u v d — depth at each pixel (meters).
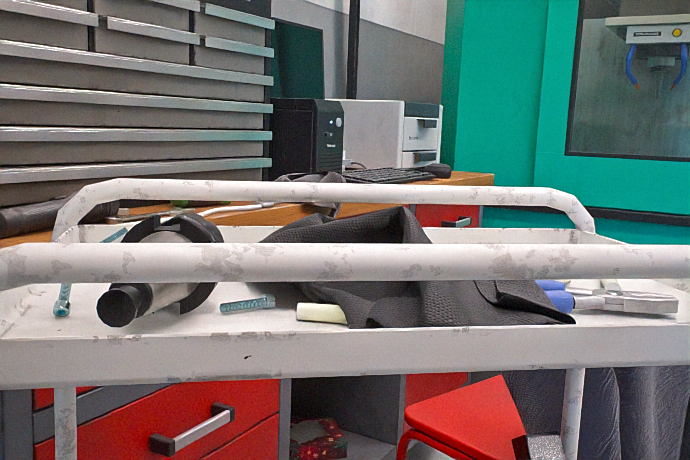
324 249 0.324
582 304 0.460
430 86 3.138
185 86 1.069
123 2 0.946
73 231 0.600
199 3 1.064
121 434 0.870
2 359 0.305
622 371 0.918
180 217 0.461
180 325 0.404
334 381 1.745
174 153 1.064
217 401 1.034
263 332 0.327
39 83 0.848
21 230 0.744
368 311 0.404
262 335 0.327
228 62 1.151
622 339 0.367
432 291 0.389
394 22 2.747
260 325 0.410
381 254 0.329
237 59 1.170
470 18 2.138
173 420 0.953
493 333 0.351
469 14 2.138
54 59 0.838
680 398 1.047
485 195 0.675
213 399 1.025
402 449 1.286
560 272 0.348
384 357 0.341
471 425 1.241
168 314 0.425
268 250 0.319
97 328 0.393
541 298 0.437
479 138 2.169
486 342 0.351
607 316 0.462
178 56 1.048
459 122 2.195
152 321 0.410
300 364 0.333
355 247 0.329
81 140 0.885
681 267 0.361
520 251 0.344
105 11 0.922
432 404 1.326
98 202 0.606
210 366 0.324
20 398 0.737
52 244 0.303
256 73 1.221
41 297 0.453
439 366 0.348
